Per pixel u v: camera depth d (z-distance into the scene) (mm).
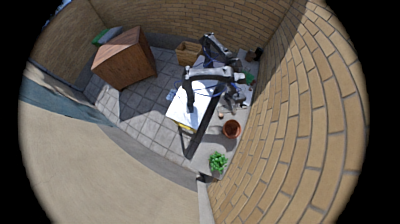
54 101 405
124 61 1097
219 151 835
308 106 238
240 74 478
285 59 464
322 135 142
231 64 634
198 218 445
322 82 160
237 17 767
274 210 182
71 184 157
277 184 254
